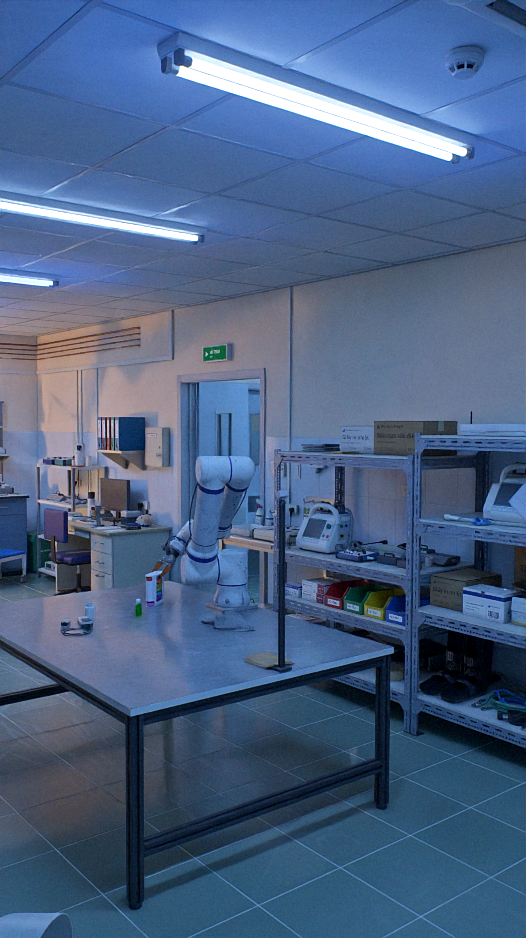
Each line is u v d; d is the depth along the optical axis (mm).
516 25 2070
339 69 2395
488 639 4088
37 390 9897
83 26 2139
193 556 4192
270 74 2364
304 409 6109
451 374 5035
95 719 4718
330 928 2772
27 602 4473
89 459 8529
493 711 4240
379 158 3196
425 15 2076
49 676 3382
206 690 3009
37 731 4532
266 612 4254
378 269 5474
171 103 2652
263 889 3002
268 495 6475
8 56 2316
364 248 4838
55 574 8695
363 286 5594
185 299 6853
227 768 4054
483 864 3177
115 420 7773
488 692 4540
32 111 2724
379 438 4823
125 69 2398
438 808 3639
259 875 3095
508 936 2731
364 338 5603
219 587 4327
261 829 3446
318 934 2739
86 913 2852
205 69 2233
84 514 9013
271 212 4019
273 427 6401
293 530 5717
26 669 5670
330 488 5913
